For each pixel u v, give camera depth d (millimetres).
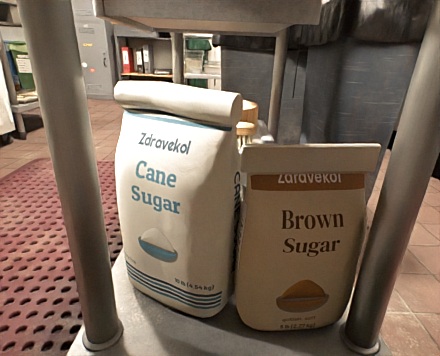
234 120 340
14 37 4129
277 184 358
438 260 1026
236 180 375
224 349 396
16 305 772
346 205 363
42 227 1102
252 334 418
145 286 456
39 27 246
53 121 277
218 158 345
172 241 389
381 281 355
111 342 396
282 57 1011
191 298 416
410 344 720
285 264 367
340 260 374
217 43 1325
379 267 350
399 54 824
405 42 811
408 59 829
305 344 407
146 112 393
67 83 269
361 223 368
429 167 298
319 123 1070
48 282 848
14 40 4144
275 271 371
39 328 721
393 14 754
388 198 324
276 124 1103
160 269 423
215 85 4383
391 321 779
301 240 354
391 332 749
